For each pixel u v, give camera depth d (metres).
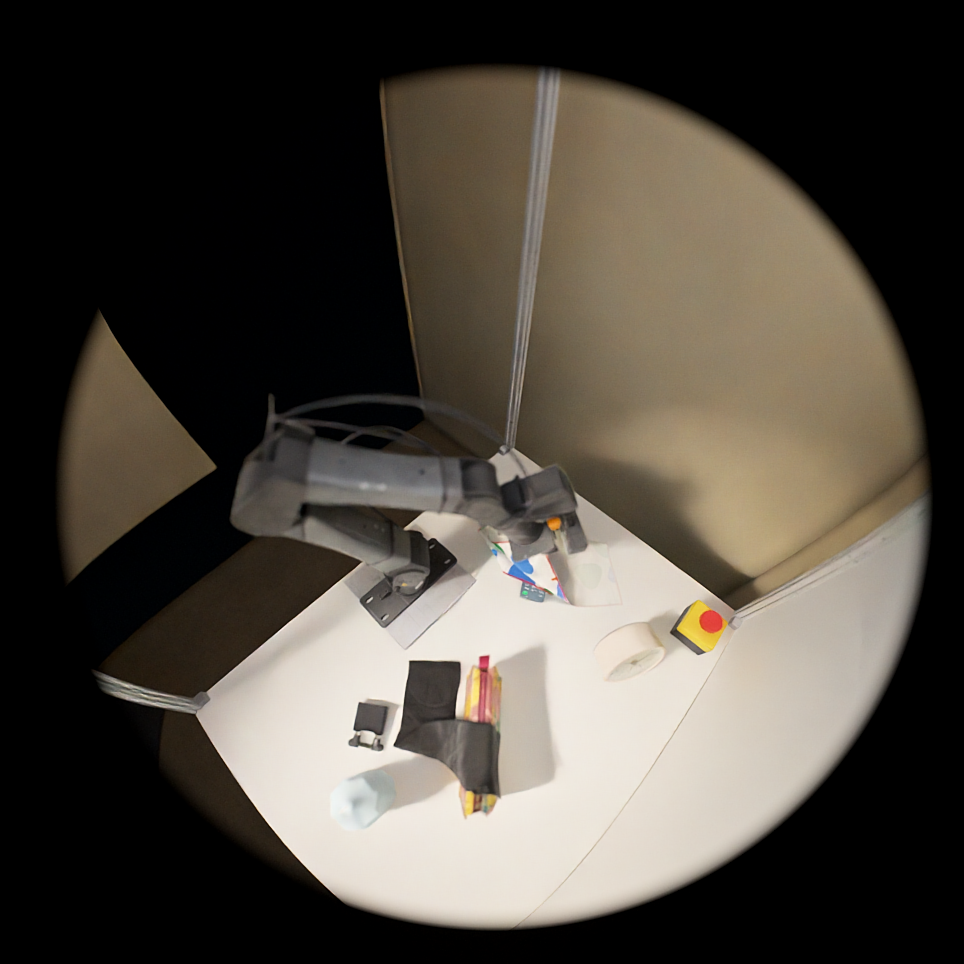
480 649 0.678
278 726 0.591
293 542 1.555
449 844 0.514
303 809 0.526
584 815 0.541
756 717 0.433
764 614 0.635
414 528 0.796
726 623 0.661
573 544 0.582
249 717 0.594
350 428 0.424
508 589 0.741
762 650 0.548
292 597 1.429
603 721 0.619
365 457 0.422
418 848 0.508
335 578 1.479
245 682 0.625
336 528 0.475
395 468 0.432
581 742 0.600
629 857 0.415
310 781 0.550
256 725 0.589
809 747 0.305
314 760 0.568
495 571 0.760
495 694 0.559
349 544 0.499
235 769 0.547
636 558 0.786
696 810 0.388
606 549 0.789
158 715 1.146
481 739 0.499
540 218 0.497
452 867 0.495
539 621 0.709
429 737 0.579
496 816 0.538
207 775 1.070
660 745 0.598
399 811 0.536
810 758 0.290
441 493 0.437
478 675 0.541
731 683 0.562
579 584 0.744
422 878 0.484
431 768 0.573
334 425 0.416
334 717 0.606
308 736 0.587
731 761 0.408
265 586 1.446
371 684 0.638
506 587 0.743
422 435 1.895
